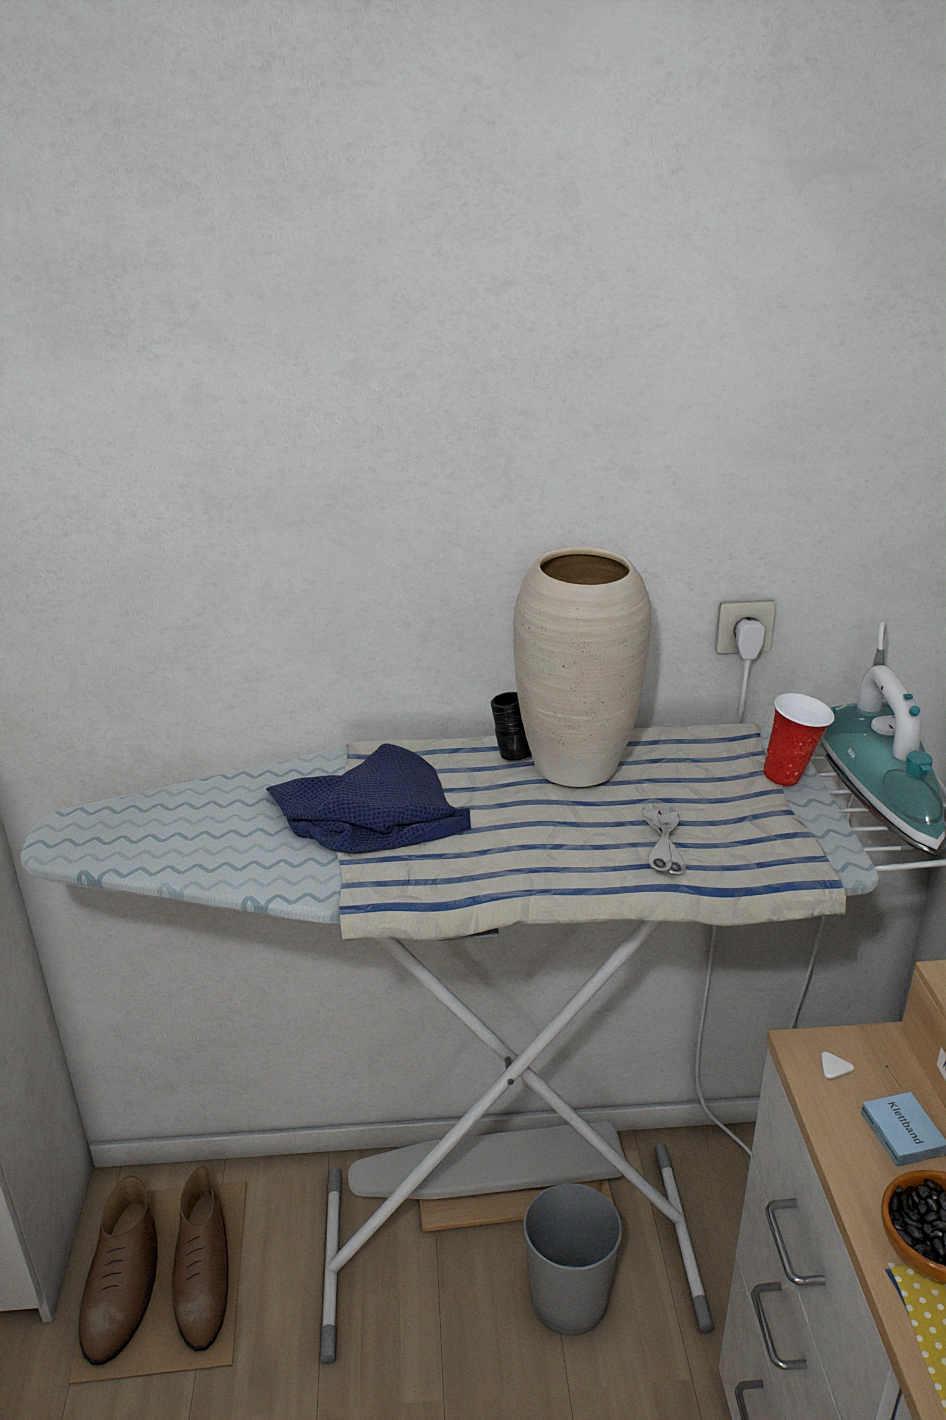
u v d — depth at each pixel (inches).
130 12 49.68
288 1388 70.01
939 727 71.13
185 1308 72.17
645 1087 84.87
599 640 55.65
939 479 63.08
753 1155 58.94
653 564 64.29
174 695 66.05
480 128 52.91
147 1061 79.85
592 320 57.51
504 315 57.07
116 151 52.25
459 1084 83.26
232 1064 80.60
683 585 65.06
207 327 56.29
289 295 55.85
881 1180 47.79
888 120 54.04
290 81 51.41
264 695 66.49
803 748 60.26
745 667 66.48
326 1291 74.59
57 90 50.91
